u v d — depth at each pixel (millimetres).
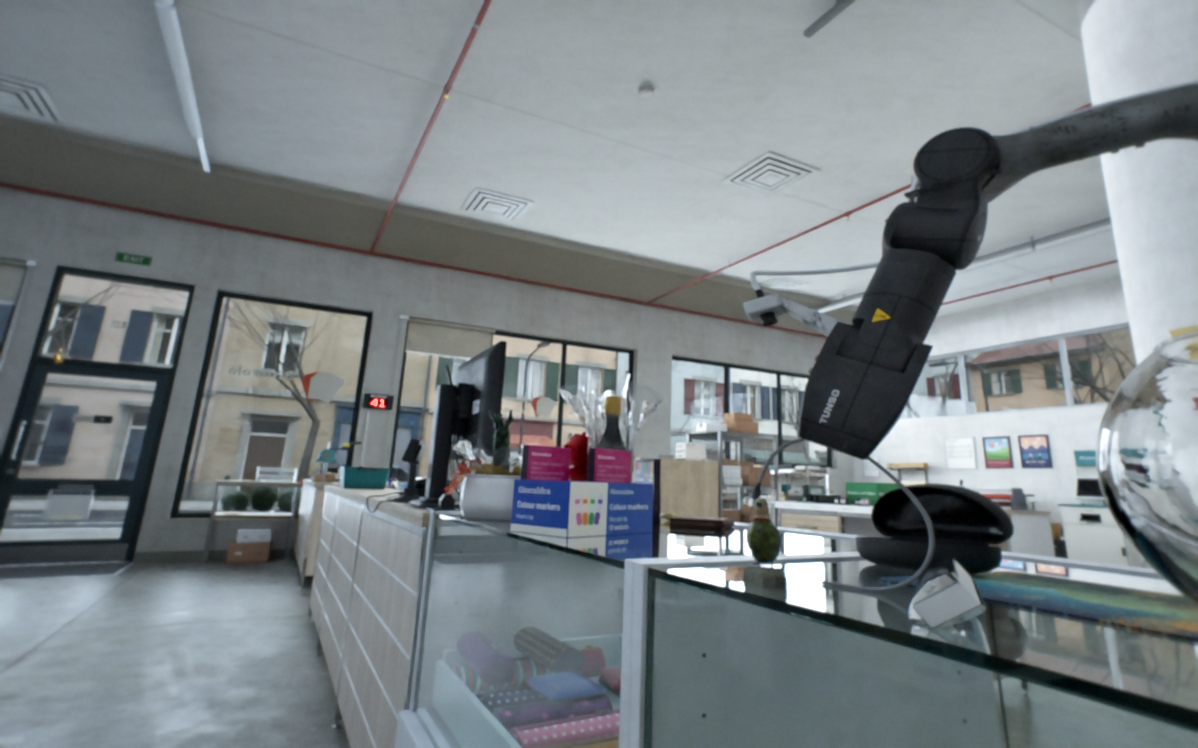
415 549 1510
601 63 4087
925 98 4339
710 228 6675
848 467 10643
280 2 3654
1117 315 7612
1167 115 469
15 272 6040
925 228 541
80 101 4732
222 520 6339
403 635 1485
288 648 3203
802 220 6392
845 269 659
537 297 8538
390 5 3642
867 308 550
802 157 5170
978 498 636
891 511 757
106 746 2060
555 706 1093
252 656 3050
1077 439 7779
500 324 8204
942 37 3758
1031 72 4049
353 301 7388
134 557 5955
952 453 9169
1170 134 478
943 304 8741
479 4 3610
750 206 6115
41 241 6127
